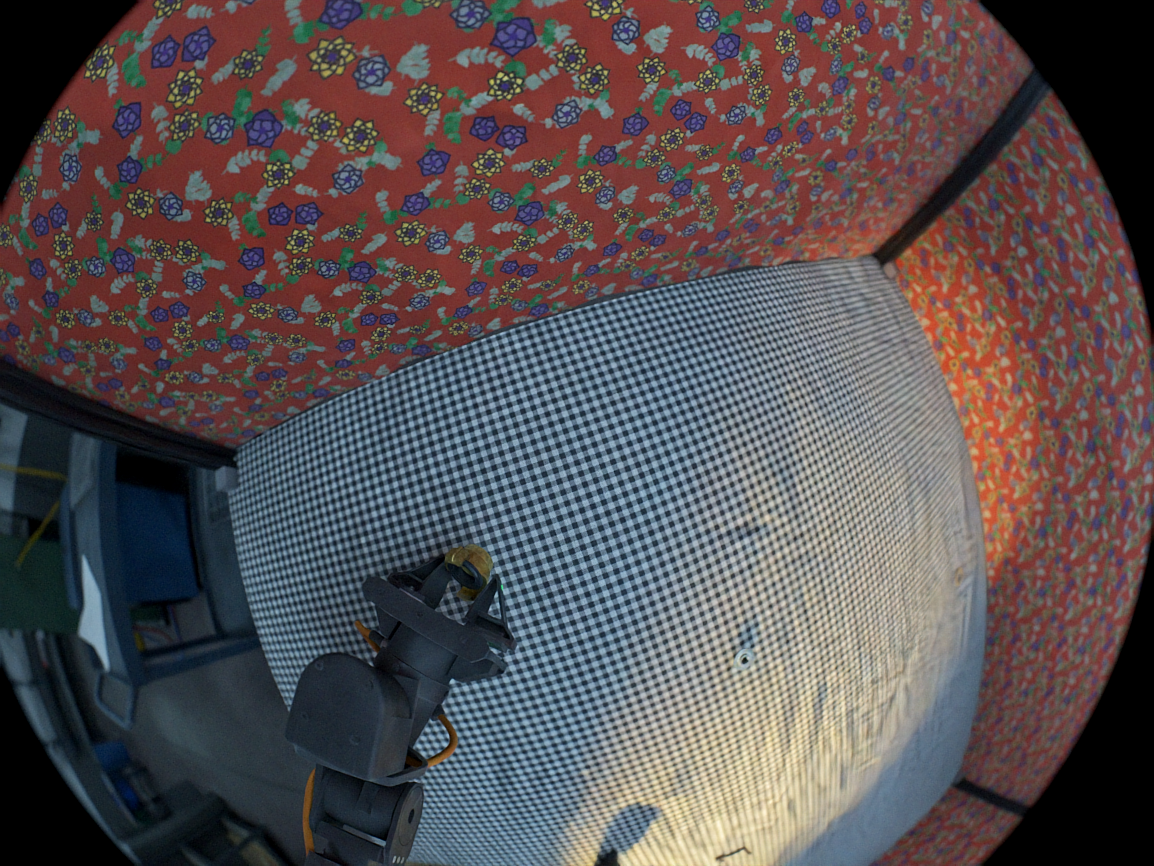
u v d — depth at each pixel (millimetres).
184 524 930
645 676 305
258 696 824
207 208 101
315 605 318
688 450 362
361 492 352
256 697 821
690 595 326
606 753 280
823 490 349
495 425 369
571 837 240
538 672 307
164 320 141
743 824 228
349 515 345
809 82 125
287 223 155
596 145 192
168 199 74
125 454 677
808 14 62
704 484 353
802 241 381
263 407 323
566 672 307
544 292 354
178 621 864
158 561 704
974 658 243
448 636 197
